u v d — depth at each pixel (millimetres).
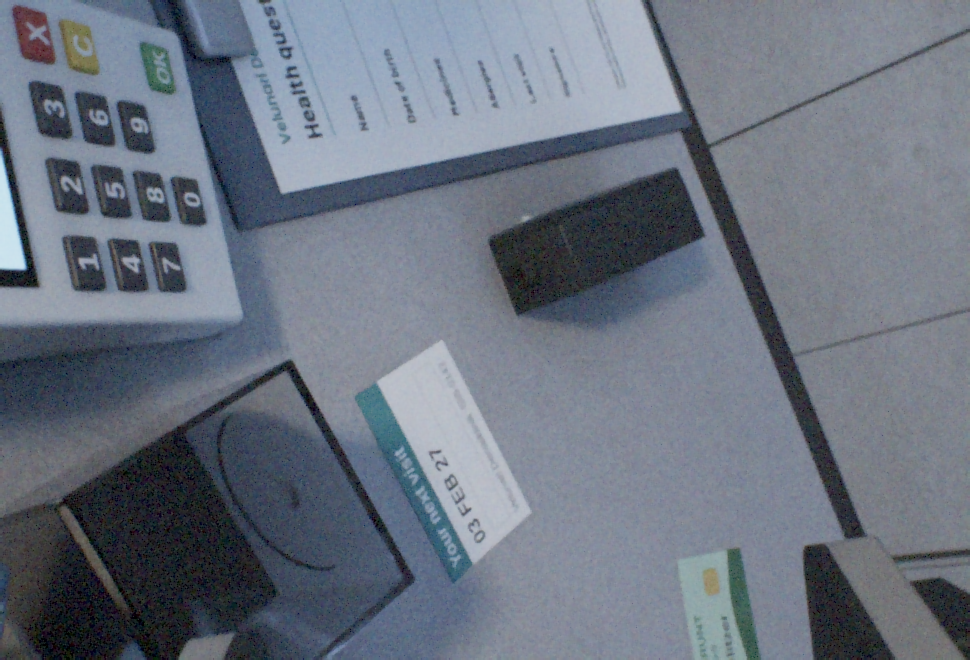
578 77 557
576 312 517
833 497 1966
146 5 396
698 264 597
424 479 429
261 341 394
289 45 432
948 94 1563
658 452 534
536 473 473
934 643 88
